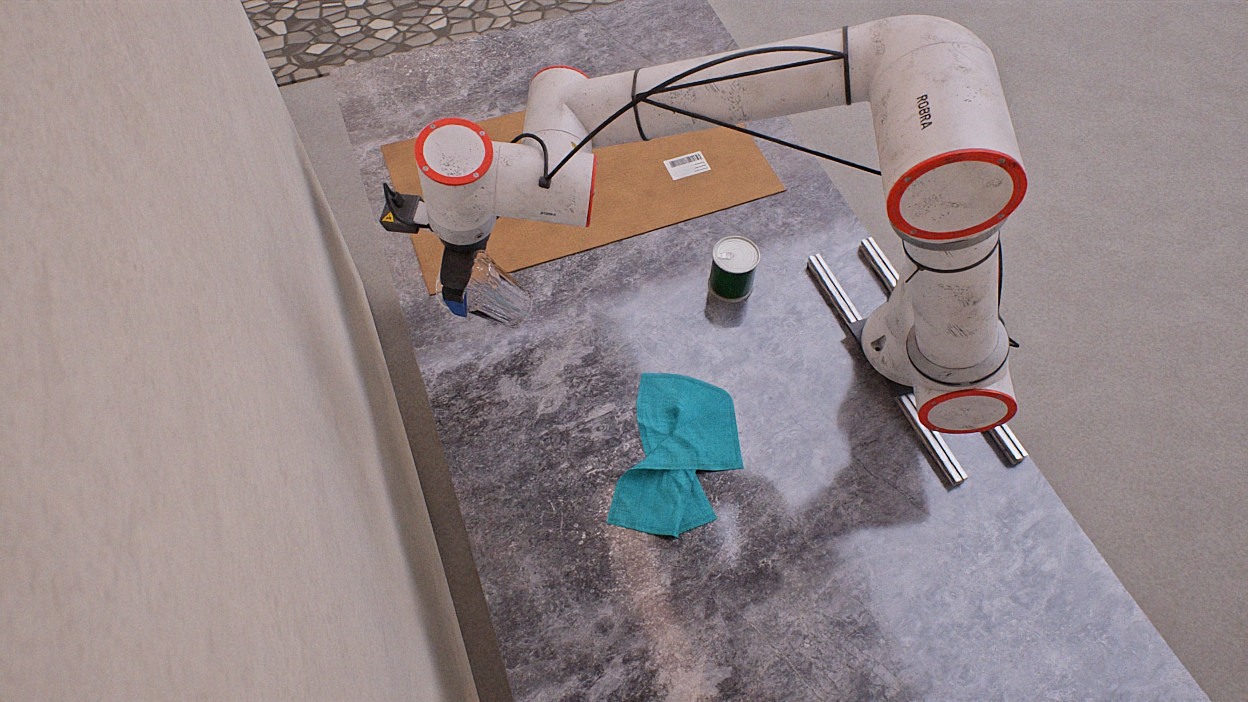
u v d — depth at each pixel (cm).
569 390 133.0
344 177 263.3
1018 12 306.0
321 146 270.5
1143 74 287.8
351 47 294.6
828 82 88.3
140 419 41.4
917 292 95.8
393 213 99.7
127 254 47.7
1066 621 114.1
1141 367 226.1
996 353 104.4
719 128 164.6
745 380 134.0
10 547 27.4
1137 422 217.3
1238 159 266.4
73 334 37.1
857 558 118.5
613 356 136.5
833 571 117.5
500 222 151.6
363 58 291.6
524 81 172.4
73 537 31.4
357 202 257.8
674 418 130.1
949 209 79.2
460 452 127.2
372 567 95.3
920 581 116.8
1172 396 221.4
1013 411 109.8
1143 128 274.1
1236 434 215.6
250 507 55.0
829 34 88.9
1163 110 278.4
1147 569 196.9
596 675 110.1
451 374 134.6
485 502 122.9
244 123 112.1
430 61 175.5
